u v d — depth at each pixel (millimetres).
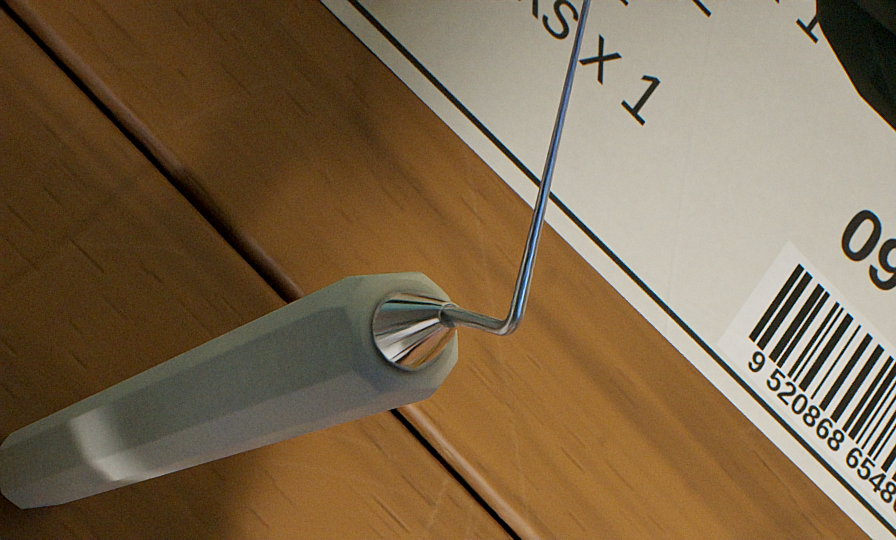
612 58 296
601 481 291
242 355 165
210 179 269
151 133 266
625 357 294
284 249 273
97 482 218
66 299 260
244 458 269
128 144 265
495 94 287
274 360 159
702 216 300
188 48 269
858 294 311
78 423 215
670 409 297
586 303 292
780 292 305
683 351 298
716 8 304
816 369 307
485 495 285
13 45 259
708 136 302
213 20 270
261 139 272
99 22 264
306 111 275
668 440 296
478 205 285
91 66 263
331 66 277
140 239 264
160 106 267
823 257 309
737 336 302
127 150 264
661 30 299
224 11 271
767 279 305
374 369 146
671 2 300
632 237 295
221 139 270
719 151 302
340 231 276
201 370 175
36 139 259
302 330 152
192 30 269
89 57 263
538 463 287
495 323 133
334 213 276
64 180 261
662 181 298
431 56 283
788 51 309
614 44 296
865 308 312
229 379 169
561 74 292
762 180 305
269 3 274
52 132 260
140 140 267
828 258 309
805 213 308
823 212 310
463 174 285
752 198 304
